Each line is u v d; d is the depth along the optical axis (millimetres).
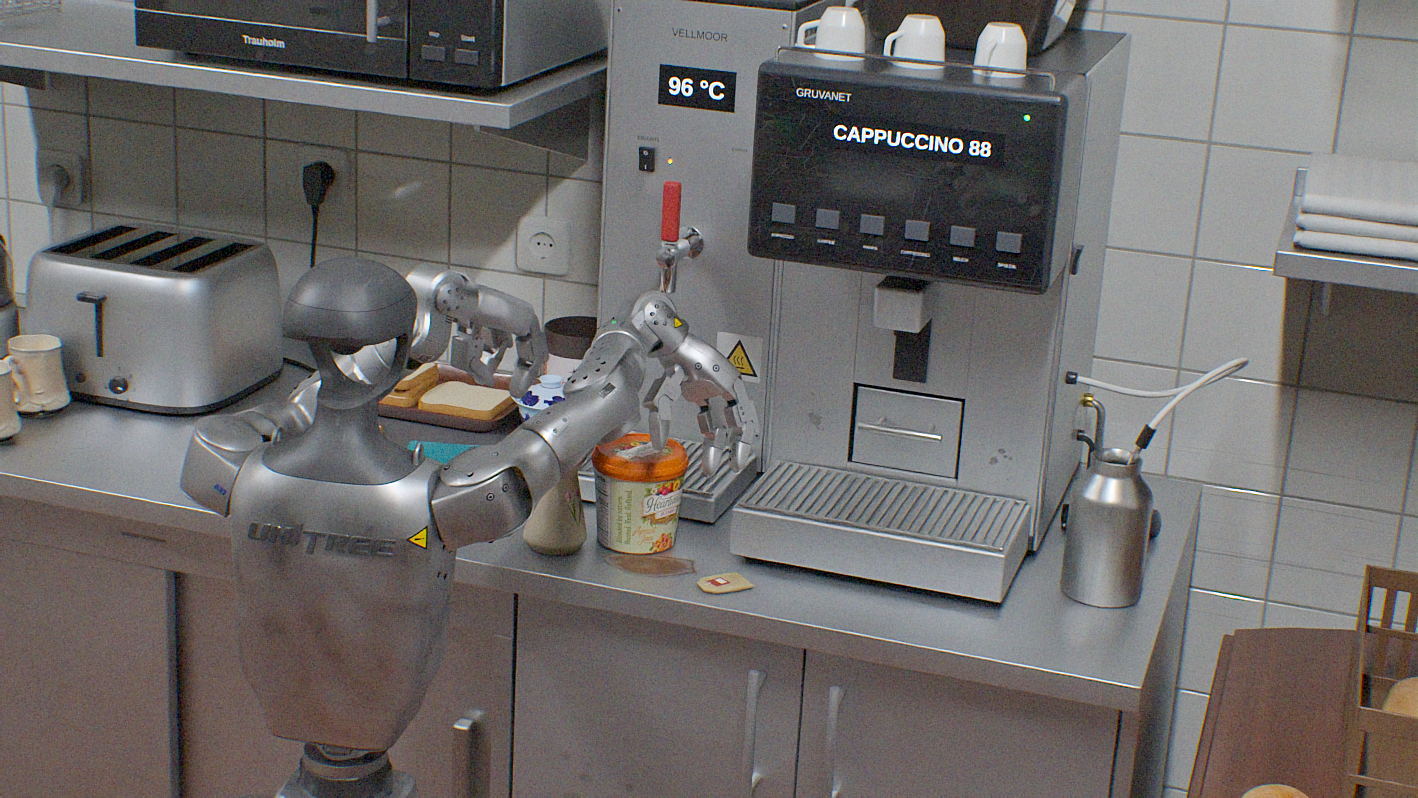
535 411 2693
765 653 2324
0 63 2668
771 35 2500
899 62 2261
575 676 2411
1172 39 2604
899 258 2249
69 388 2796
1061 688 2178
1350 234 2302
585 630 2390
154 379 2751
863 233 2255
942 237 2228
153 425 2734
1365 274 2288
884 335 2442
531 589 2351
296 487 1979
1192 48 2599
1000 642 2236
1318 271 2303
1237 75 2591
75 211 3194
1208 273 2670
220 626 2605
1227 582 2774
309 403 2201
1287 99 2580
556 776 2458
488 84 2469
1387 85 2539
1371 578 2454
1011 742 2258
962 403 2442
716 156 2564
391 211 3021
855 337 2454
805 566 2368
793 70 2234
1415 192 2337
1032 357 2392
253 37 2551
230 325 2788
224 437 2040
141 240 2905
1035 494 2436
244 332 2824
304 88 2539
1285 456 2704
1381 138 2558
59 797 2729
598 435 2082
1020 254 2206
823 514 2360
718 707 2362
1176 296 2691
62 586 2631
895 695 2287
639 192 2610
